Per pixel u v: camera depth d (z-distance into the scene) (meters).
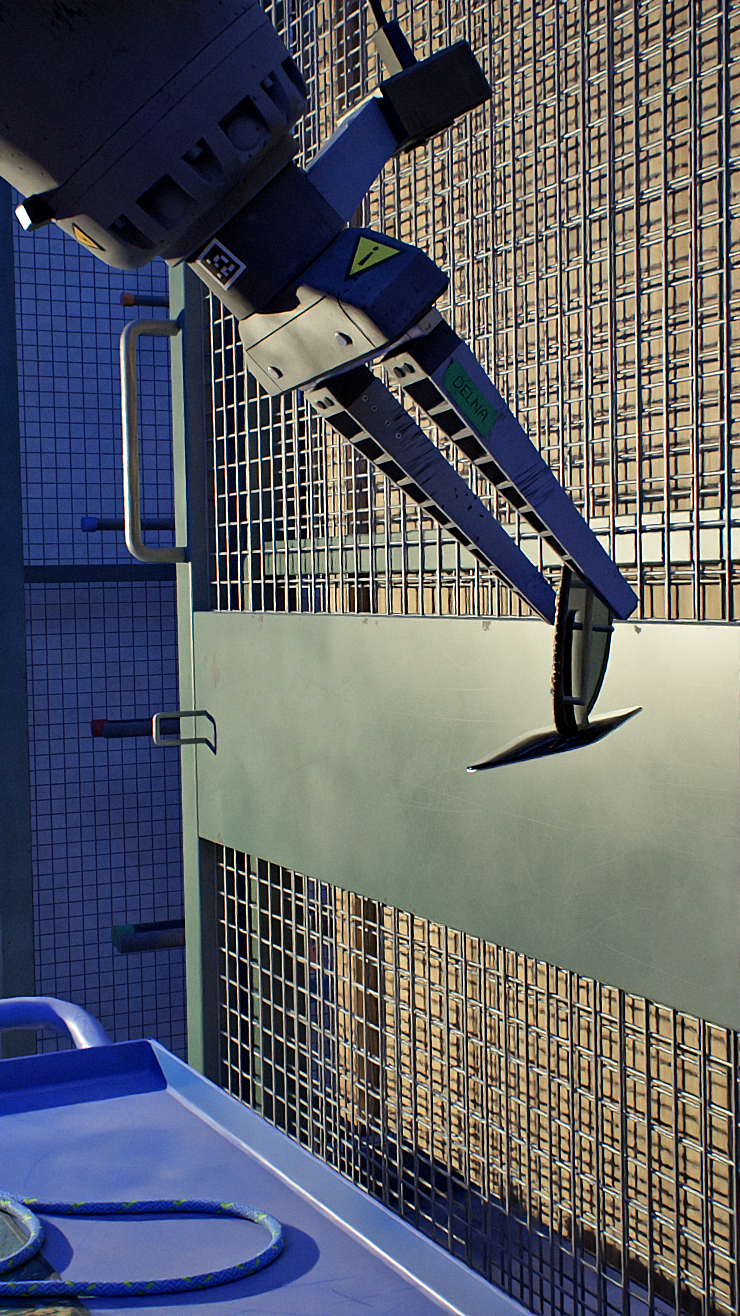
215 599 1.512
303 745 1.295
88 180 0.564
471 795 1.064
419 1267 0.863
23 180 0.580
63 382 2.912
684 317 1.018
